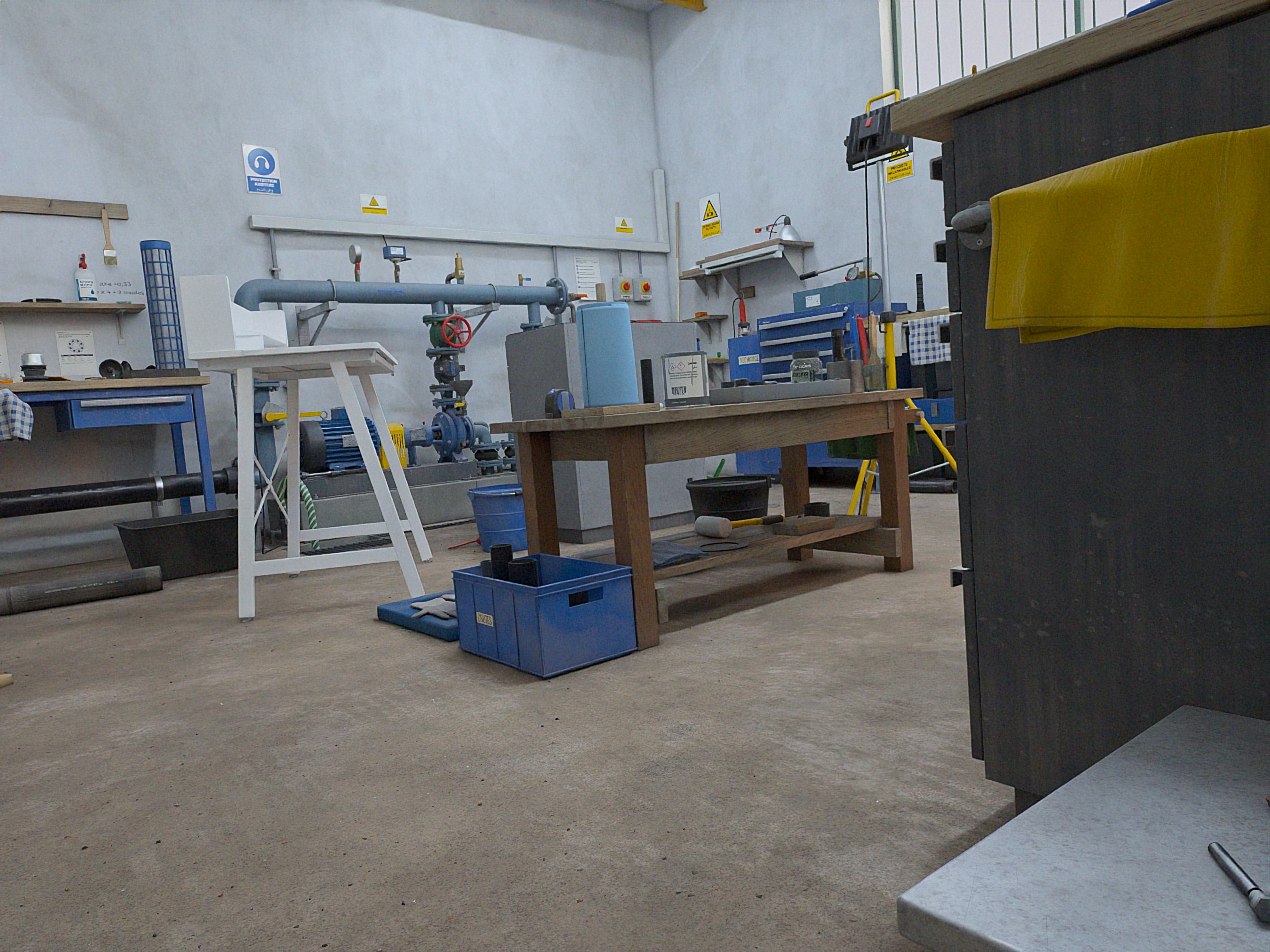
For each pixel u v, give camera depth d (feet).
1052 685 3.218
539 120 18.985
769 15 18.017
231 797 4.379
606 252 20.139
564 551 11.163
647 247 20.629
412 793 4.243
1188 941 1.506
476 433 16.618
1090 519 3.045
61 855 3.917
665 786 4.091
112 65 14.090
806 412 7.452
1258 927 1.531
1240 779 2.064
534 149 18.916
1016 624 3.298
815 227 17.704
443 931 3.083
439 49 17.531
